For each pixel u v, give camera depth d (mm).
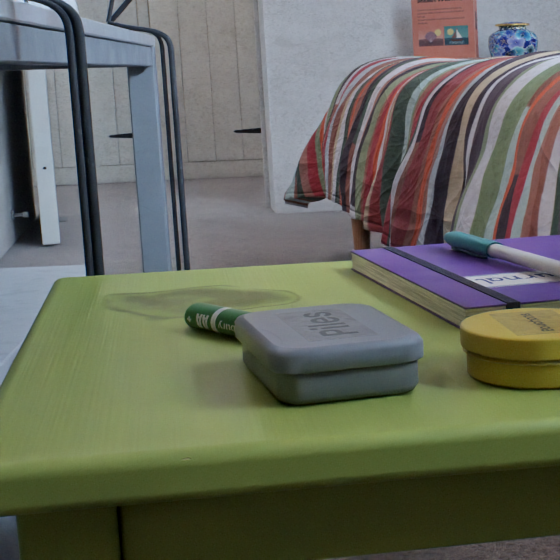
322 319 453
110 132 4617
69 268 1343
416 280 585
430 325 535
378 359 414
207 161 4709
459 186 1297
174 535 392
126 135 4628
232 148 4711
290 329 438
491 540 412
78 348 510
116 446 374
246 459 370
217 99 4676
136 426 395
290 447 374
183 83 4645
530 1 3553
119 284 663
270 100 3449
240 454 370
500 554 1022
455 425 386
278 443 374
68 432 390
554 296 535
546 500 414
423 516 407
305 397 410
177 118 1277
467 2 3225
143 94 1451
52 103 4565
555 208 974
